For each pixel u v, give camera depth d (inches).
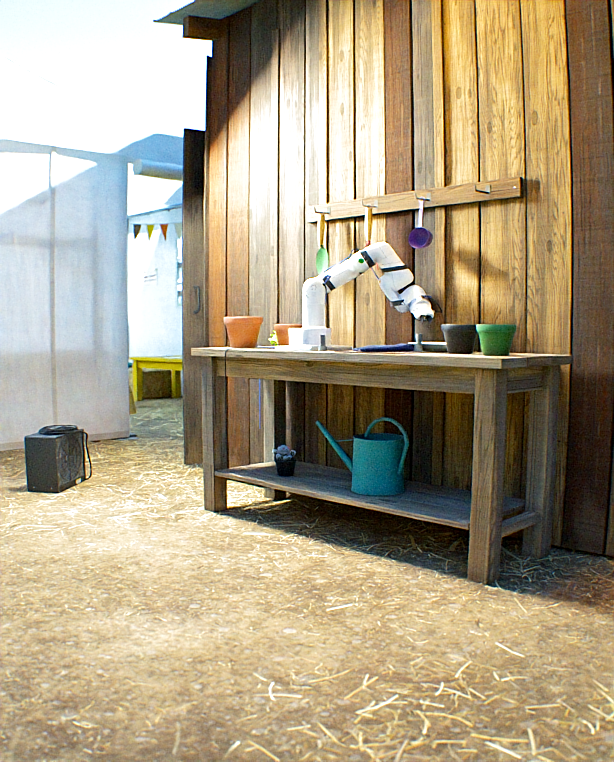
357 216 116.11
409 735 51.00
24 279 173.57
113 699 55.99
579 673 60.09
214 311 143.27
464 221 103.27
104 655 64.27
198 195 152.10
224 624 72.45
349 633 70.34
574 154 90.62
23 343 174.70
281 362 106.57
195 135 150.43
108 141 184.02
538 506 92.76
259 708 55.23
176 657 64.40
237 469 119.07
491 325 85.03
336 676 60.96
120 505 122.41
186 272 152.22
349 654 65.46
